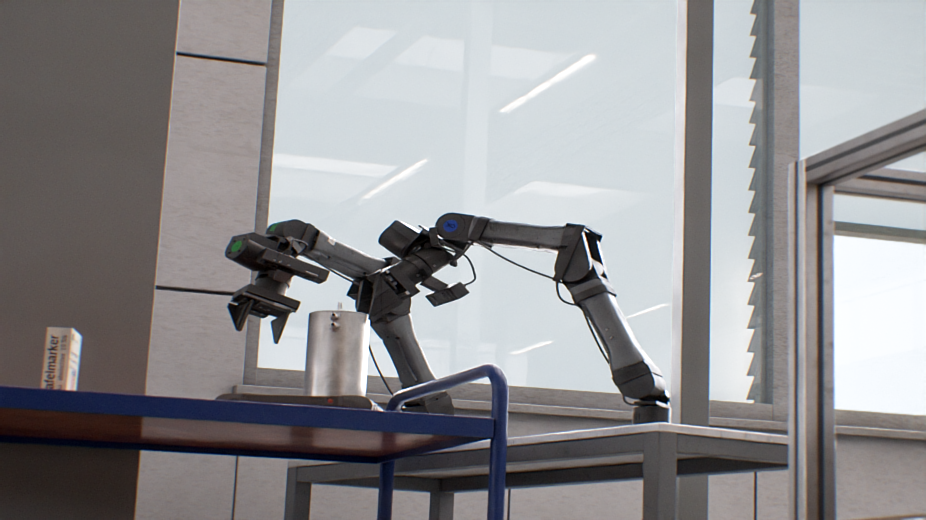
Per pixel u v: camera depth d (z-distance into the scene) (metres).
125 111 3.467
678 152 3.971
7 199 3.359
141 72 3.493
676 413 3.820
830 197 2.394
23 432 3.207
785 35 4.843
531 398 4.390
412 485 3.898
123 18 3.506
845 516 4.550
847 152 2.301
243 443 3.290
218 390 4.122
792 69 4.827
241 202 4.237
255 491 4.098
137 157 3.454
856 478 4.584
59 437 3.275
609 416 4.376
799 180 2.399
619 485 4.378
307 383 3.327
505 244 3.396
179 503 4.039
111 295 3.381
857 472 4.588
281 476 4.124
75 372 3.001
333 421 2.887
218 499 4.068
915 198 2.451
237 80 4.300
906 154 2.234
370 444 3.246
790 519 2.309
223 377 4.132
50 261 3.359
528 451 3.186
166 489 4.037
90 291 3.370
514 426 4.327
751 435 3.038
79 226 3.390
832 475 2.304
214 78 4.283
